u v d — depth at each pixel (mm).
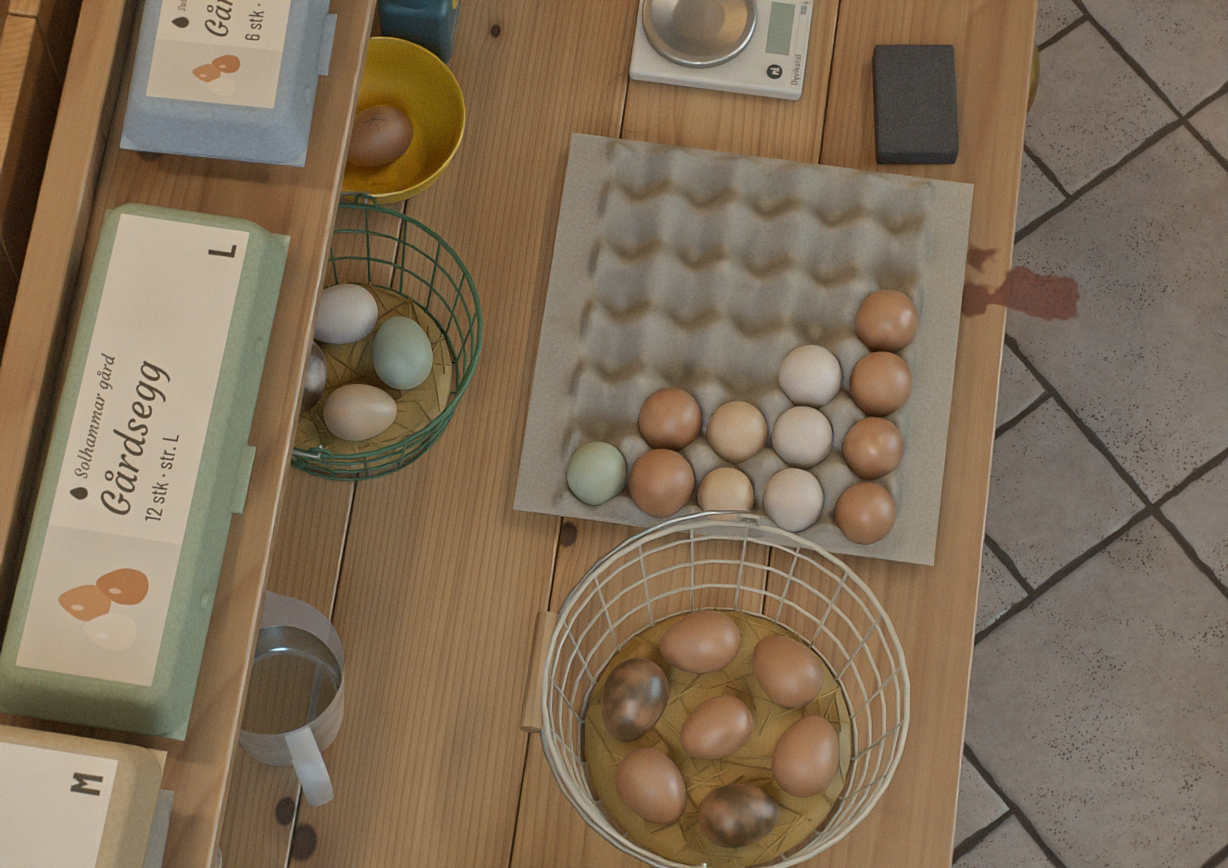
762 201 2302
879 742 2159
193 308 1716
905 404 2214
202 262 1726
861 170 2289
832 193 2294
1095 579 3109
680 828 2118
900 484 2197
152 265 1725
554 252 2263
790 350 2221
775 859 2128
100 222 1812
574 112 2332
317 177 1824
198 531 1671
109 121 1835
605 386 2223
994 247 2295
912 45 2328
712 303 2250
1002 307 2278
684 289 2261
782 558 2206
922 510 2194
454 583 2197
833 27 2360
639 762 2094
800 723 2113
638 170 2301
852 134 2327
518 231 2296
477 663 2176
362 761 2150
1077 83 3308
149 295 1718
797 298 2243
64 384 1716
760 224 2270
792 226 2253
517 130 2326
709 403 2204
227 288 1720
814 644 2184
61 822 1539
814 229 2261
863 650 2183
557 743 2156
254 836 2131
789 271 2235
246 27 1779
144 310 1715
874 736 2160
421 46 2314
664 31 2328
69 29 1903
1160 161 3277
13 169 1808
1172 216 3254
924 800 2144
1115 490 3143
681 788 2099
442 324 2269
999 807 3024
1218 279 3228
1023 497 3140
